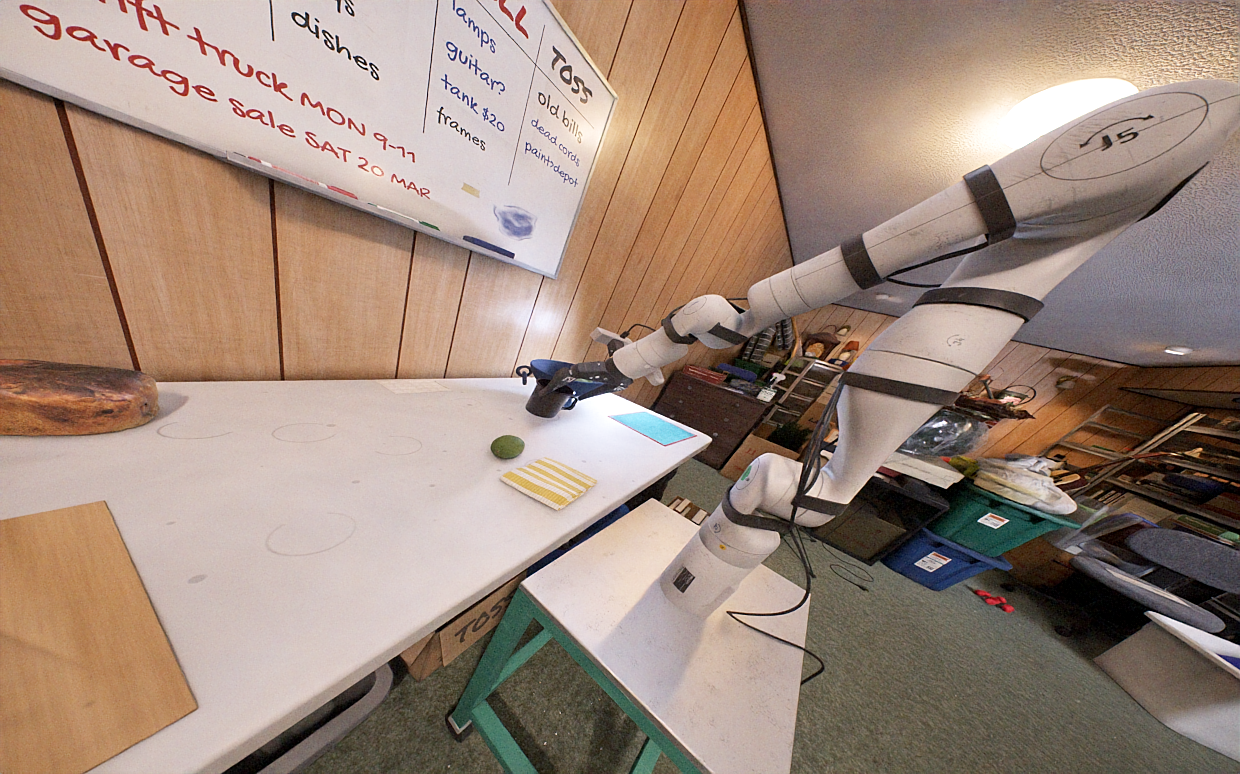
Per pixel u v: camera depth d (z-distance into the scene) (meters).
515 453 0.627
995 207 0.241
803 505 0.345
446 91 0.614
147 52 0.397
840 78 1.131
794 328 3.989
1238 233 1.286
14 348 0.455
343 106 0.534
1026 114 0.998
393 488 0.475
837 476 0.352
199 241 0.516
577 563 0.484
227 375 0.638
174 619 0.262
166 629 0.254
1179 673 1.309
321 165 0.556
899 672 1.154
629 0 0.756
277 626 0.277
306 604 0.299
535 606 0.418
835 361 3.087
